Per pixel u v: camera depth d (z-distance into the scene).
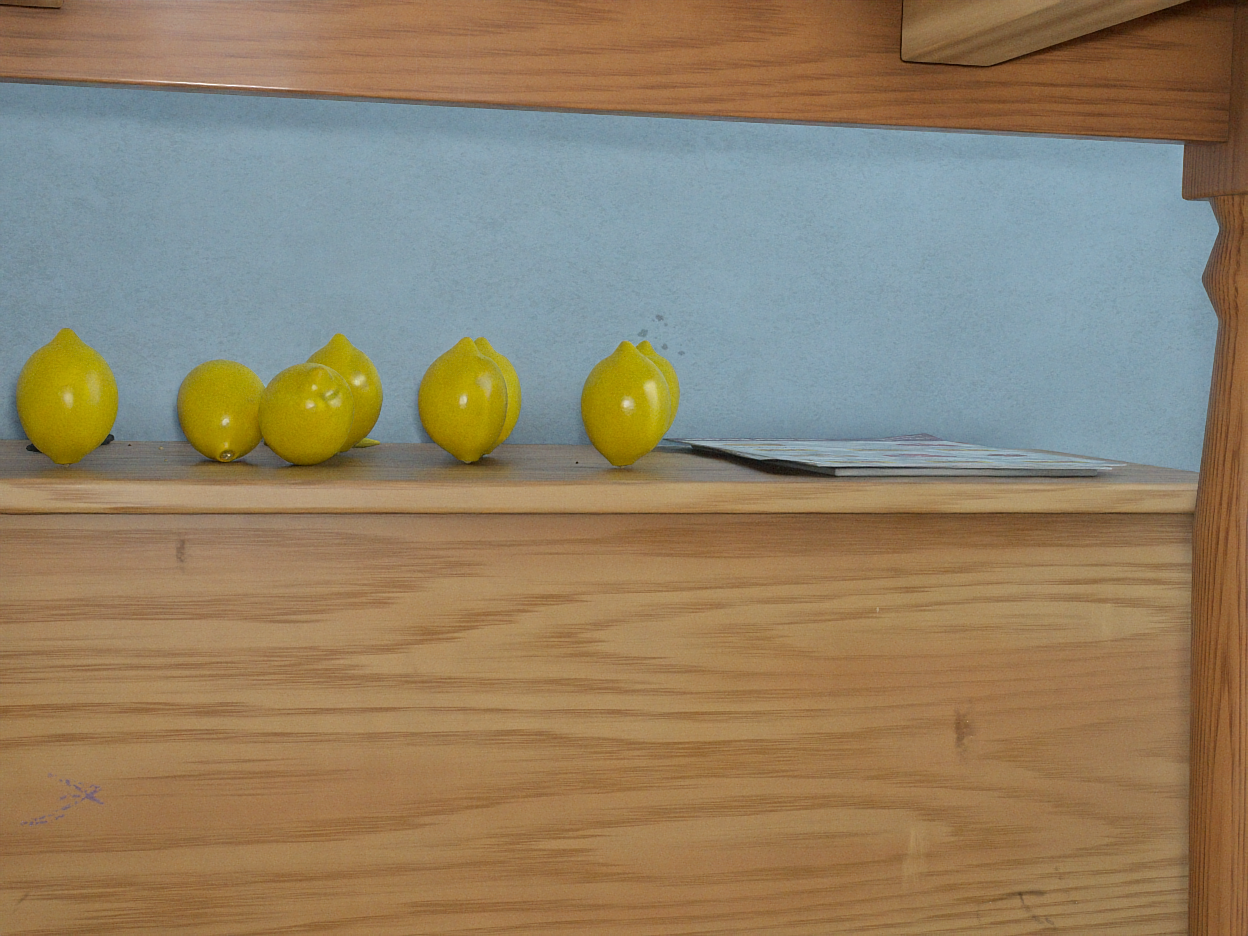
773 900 1.199
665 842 1.178
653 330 1.529
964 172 1.583
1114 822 1.253
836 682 1.197
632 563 1.159
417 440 1.489
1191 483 1.224
